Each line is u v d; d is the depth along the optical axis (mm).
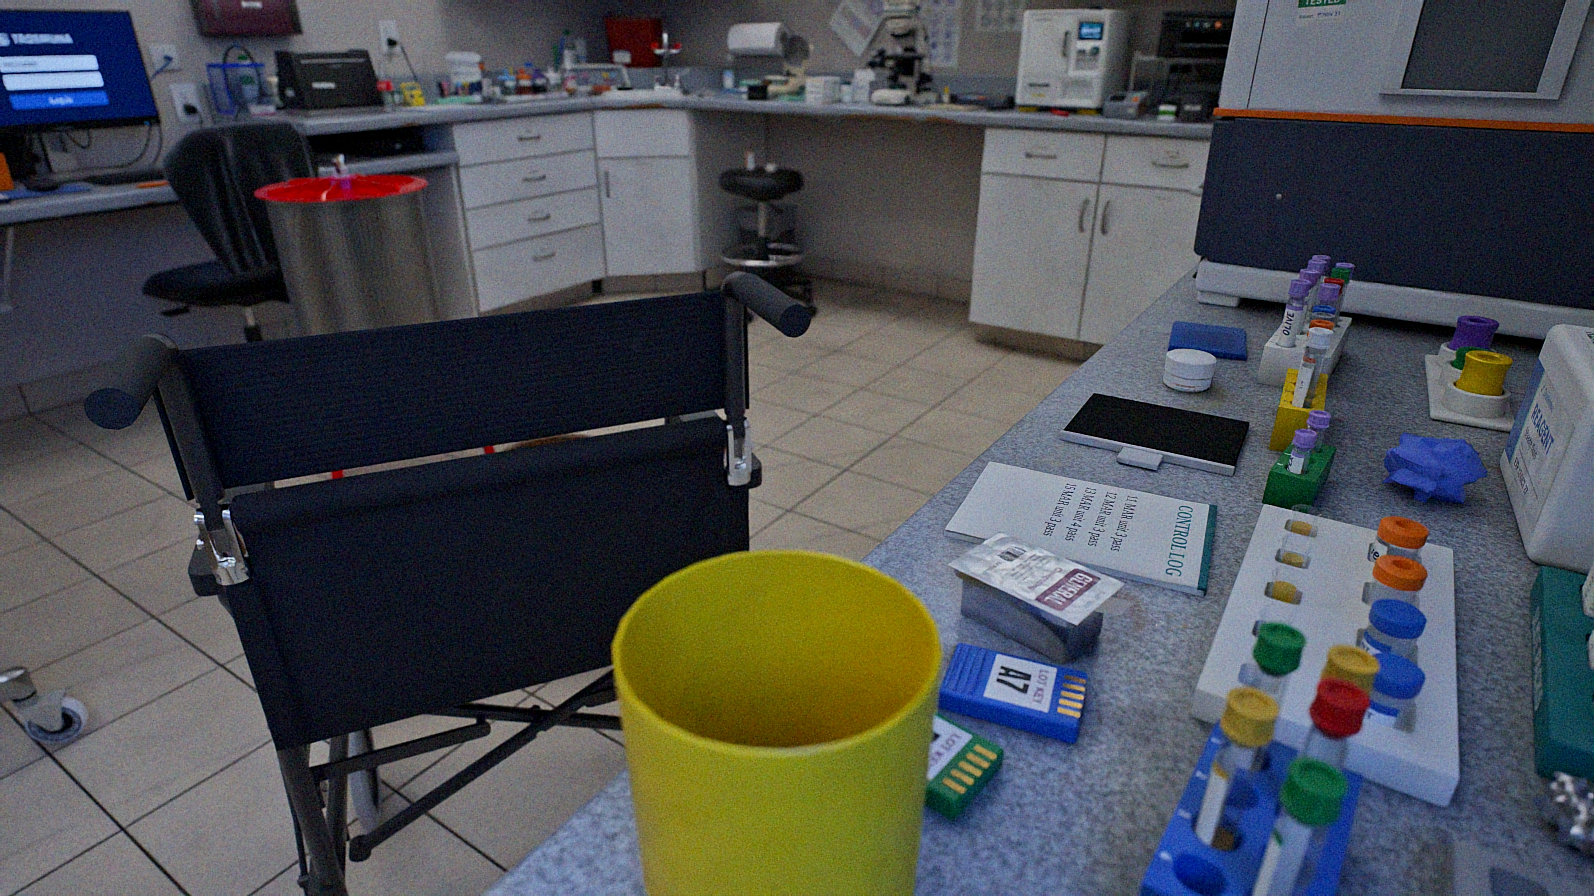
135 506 2462
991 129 3315
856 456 2751
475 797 1531
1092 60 3162
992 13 3751
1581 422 486
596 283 4616
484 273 3715
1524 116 798
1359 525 562
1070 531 546
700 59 4648
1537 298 838
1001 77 3803
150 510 2441
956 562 466
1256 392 767
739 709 342
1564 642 423
